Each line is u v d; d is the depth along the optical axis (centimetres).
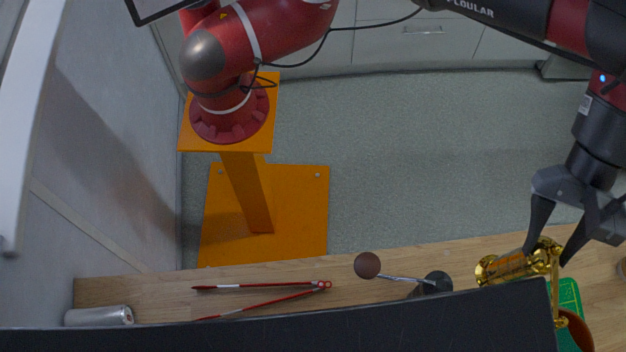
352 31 181.6
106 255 110.9
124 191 128.8
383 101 213.2
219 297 89.4
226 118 104.6
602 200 37.4
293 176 197.7
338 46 189.8
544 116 211.6
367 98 213.8
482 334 32.4
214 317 86.0
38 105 75.6
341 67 213.9
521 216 192.2
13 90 76.6
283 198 194.1
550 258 46.7
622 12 23.3
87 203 102.4
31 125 73.4
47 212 82.4
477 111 211.8
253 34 75.7
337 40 186.1
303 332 32.6
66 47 92.6
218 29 74.8
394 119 209.6
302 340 32.4
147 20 72.4
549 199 45.0
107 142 117.9
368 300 89.2
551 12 26.5
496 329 32.5
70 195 93.6
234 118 105.5
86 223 100.4
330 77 218.3
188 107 113.2
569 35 26.9
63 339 32.1
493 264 60.5
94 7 108.2
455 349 32.0
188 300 89.1
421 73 219.6
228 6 76.7
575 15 25.5
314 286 90.2
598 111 37.5
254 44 76.6
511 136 206.9
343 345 32.3
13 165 70.4
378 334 32.5
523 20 28.3
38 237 77.8
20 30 83.0
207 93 92.9
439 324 32.7
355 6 167.8
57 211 86.4
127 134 134.6
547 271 48.2
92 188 106.1
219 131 109.2
